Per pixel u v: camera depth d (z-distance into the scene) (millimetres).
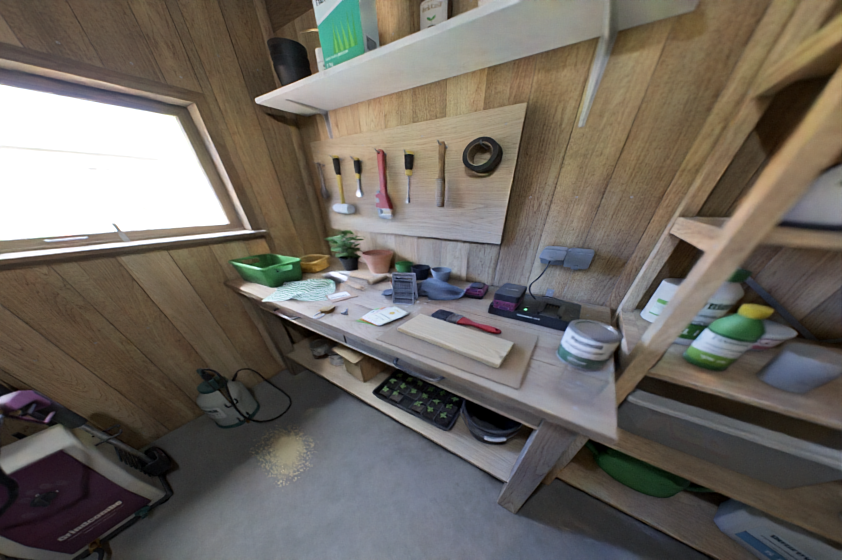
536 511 861
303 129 1155
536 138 710
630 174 645
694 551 763
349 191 1166
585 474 880
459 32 539
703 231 440
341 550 767
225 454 1055
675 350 579
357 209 1200
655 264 679
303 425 1187
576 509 866
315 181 1296
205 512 861
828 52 319
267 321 1247
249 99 988
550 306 748
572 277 858
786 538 610
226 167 998
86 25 662
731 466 614
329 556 755
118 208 4517
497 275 1011
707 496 815
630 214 687
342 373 1252
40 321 759
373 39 660
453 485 939
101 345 881
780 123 492
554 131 681
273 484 944
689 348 539
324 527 821
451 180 878
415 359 579
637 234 702
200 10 812
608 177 671
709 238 413
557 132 679
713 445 645
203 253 1032
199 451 1068
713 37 482
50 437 675
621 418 747
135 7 713
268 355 1440
